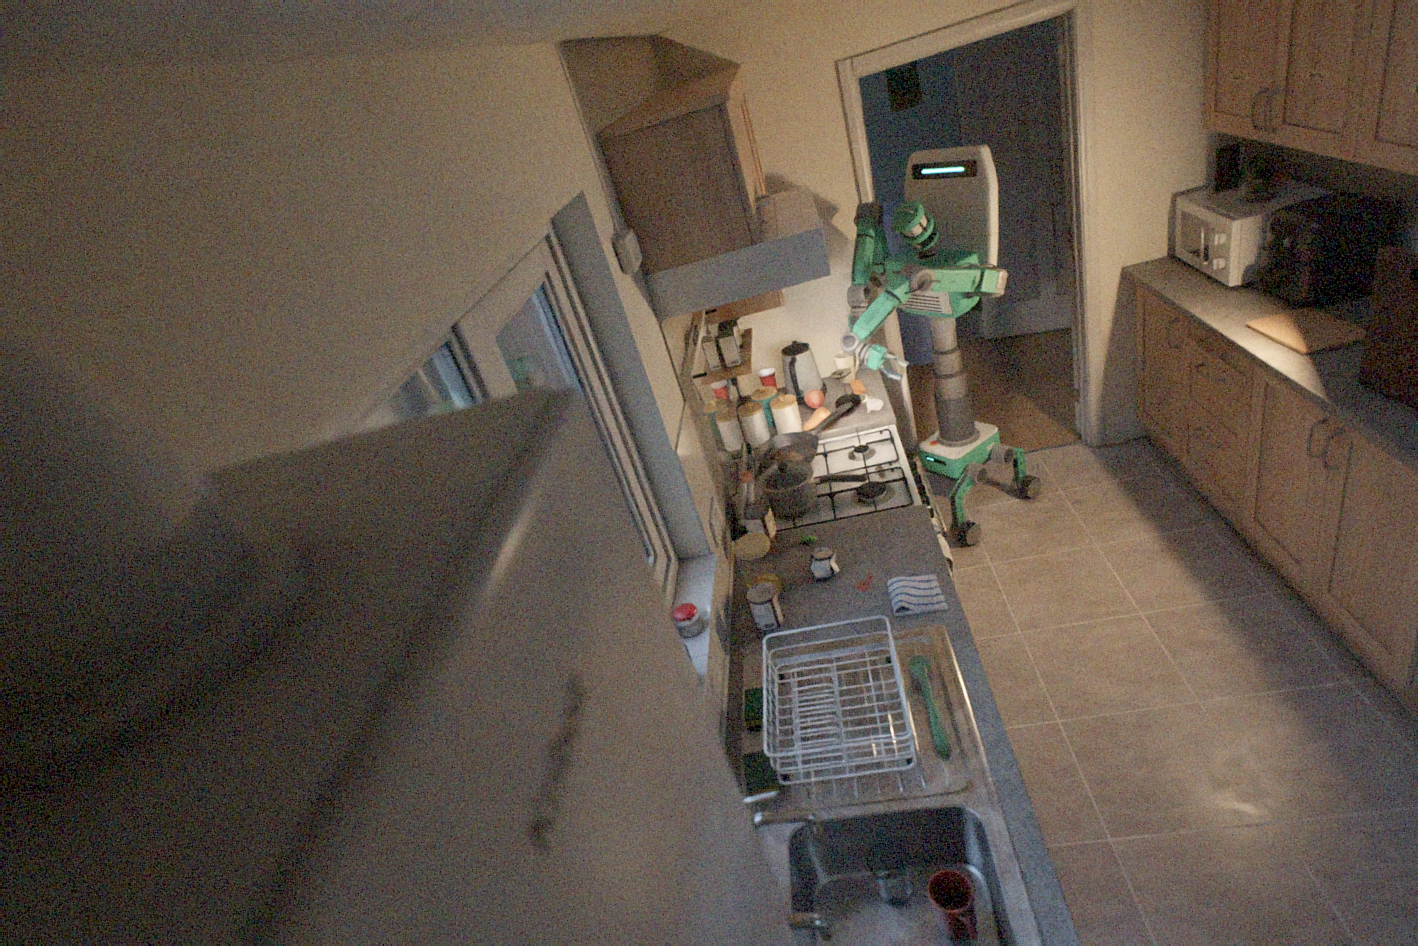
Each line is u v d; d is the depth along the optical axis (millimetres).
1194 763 2316
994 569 3294
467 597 272
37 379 246
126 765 233
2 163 432
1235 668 2552
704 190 1882
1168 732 2426
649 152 1846
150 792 218
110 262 486
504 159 1202
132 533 249
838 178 3291
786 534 2367
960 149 2933
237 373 570
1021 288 5010
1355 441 2145
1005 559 3328
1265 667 2524
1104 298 3474
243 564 290
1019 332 5167
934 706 1614
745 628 2047
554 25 1244
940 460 3472
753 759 1628
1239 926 1926
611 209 1773
